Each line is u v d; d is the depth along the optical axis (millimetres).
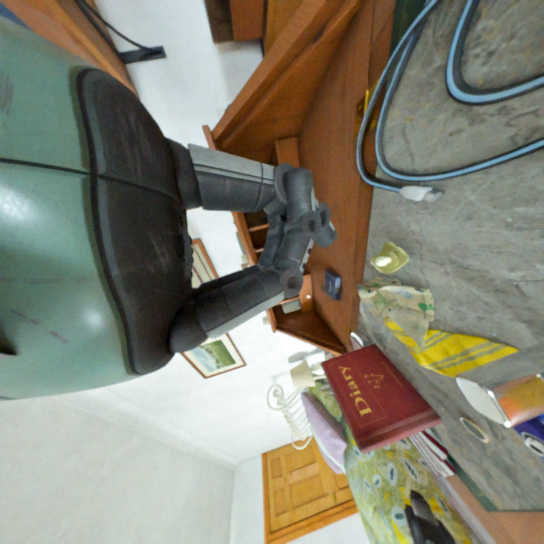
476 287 121
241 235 397
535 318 97
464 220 117
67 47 311
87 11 289
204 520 1387
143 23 351
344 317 387
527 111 81
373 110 164
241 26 315
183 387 1058
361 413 204
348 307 350
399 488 629
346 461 996
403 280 184
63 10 239
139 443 1051
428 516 116
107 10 334
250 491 1936
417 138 131
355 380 238
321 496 1779
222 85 421
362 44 156
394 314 205
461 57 96
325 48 183
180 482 1264
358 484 830
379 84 142
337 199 274
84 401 841
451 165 115
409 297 180
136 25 350
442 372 165
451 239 128
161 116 426
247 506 1835
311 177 56
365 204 213
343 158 230
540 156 81
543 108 77
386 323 228
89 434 827
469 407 151
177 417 1240
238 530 1700
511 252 99
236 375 1120
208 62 397
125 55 364
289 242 60
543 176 82
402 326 194
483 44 88
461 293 131
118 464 910
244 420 1539
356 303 311
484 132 96
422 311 169
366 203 211
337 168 250
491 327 119
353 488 992
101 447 859
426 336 173
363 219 225
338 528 1573
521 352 83
